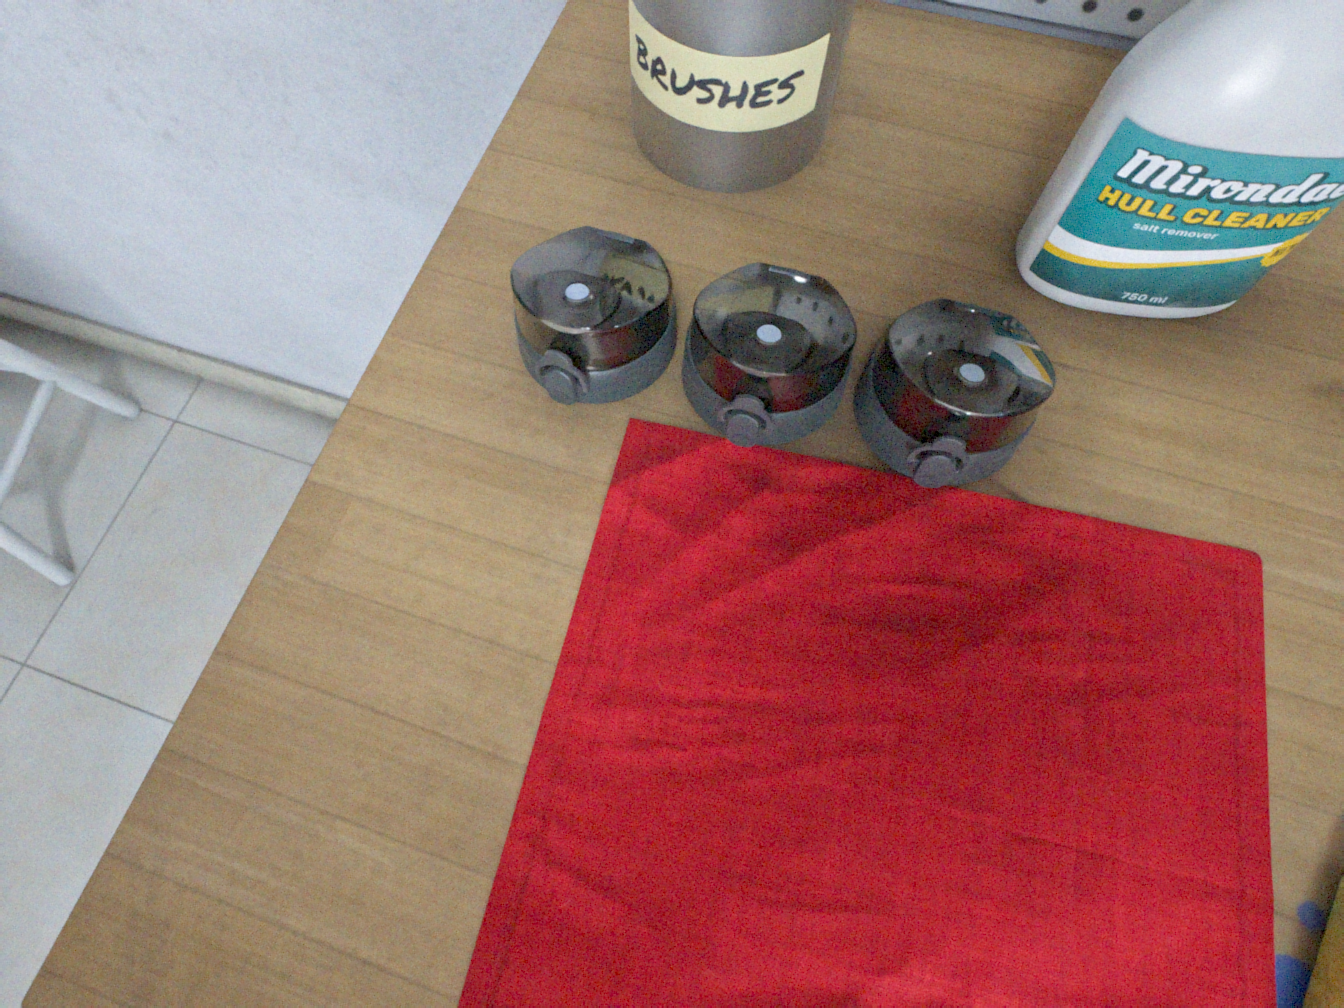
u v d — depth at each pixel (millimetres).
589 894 311
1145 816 315
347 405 396
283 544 370
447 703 341
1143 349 395
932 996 295
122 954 309
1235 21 284
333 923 311
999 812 317
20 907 1151
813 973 299
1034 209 393
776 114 395
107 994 304
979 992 295
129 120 875
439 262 427
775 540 362
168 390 1465
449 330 410
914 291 411
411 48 660
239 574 1329
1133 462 373
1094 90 459
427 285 421
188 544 1352
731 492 371
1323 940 296
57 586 1331
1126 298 387
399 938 308
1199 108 302
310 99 752
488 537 368
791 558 358
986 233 424
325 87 732
